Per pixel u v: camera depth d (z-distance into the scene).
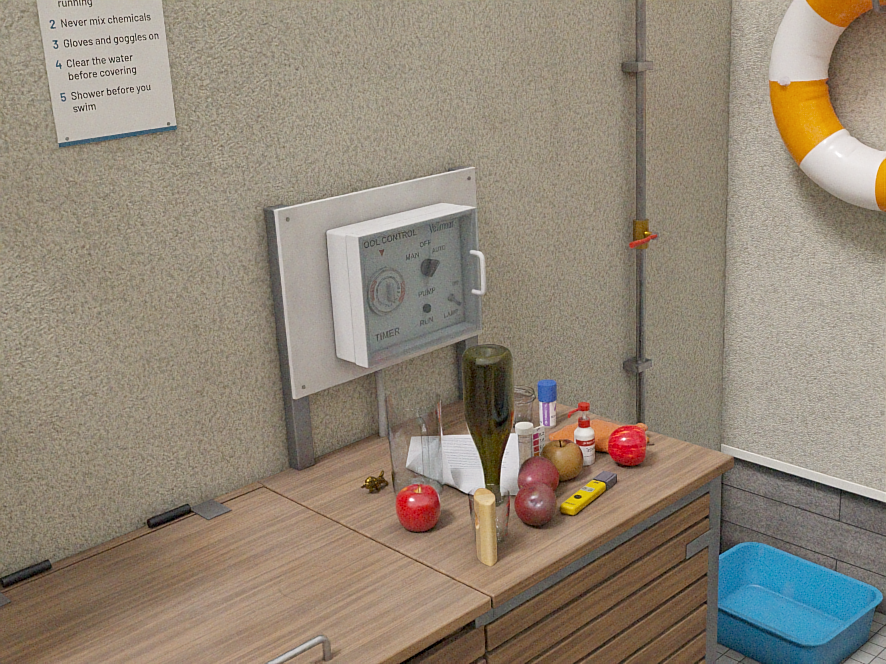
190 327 1.970
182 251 1.931
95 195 1.800
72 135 1.751
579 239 2.676
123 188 1.832
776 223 3.000
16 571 1.806
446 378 2.446
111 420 1.896
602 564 1.915
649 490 2.005
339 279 2.081
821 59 2.690
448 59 2.277
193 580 1.784
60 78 1.720
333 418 2.241
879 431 2.931
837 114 2.800
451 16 2.261
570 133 2.582
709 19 2.879
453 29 2.271
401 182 2.195
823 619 3.071
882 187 2.609
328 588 1.741
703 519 2.136
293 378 2.092
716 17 2.899
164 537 1.928
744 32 2.929
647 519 1.991
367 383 2.287
